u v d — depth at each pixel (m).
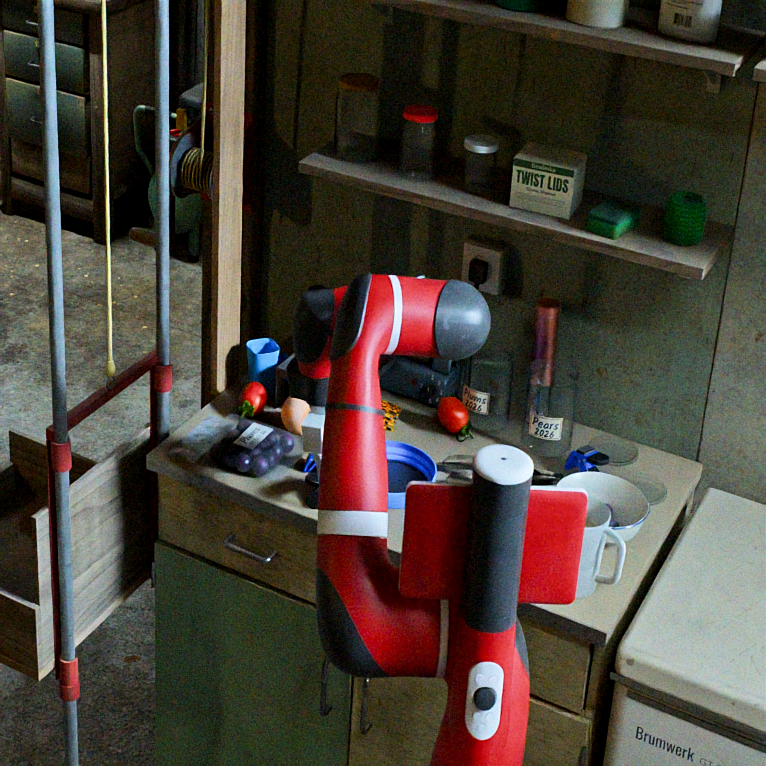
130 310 5.497
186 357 5.202
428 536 2.028
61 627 2.854
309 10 3.066
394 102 3.034
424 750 2.781
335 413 2.151
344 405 2.140
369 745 2.850
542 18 2.615
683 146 2.748
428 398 3.080
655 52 2.490
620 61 2.756
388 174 2.899
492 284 3.004
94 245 5.981
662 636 2.466
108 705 3.653
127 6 5.850
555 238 2.702
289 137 3.197
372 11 2.991
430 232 3.093
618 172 2.831
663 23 2.543
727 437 2.897
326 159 2.956
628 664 2.445
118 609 3.978
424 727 2.761
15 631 2.848
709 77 2.626
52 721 3.596
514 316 3.055
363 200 3.152
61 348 2.613
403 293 2.167
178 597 2.990
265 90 3.193
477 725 2.075
